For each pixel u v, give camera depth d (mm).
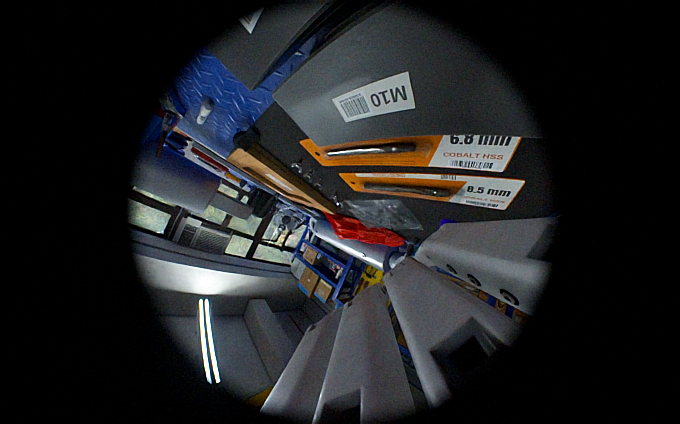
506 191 85
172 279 1188
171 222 1439
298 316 2699
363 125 61
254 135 182
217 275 1615
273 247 2829
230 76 100
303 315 2816
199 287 1438
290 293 2709
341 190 279
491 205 109
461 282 1387
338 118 64
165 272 1128
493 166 76
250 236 2415
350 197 295
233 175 1666
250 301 1992
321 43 59
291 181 306
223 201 410
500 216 116
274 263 2894
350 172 190
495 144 63
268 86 102
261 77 57
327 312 2661
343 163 173
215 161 1203
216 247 1967
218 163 1231
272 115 136
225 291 1716
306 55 68
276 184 503
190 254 1502
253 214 1711
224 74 99
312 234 3611
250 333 1679
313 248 2842
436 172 114
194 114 216
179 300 1246
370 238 437
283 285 2540
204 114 168
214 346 988
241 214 462
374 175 167
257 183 1550
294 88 55
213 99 146
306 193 346
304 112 68
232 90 119
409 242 368
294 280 2736
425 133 50
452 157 89
